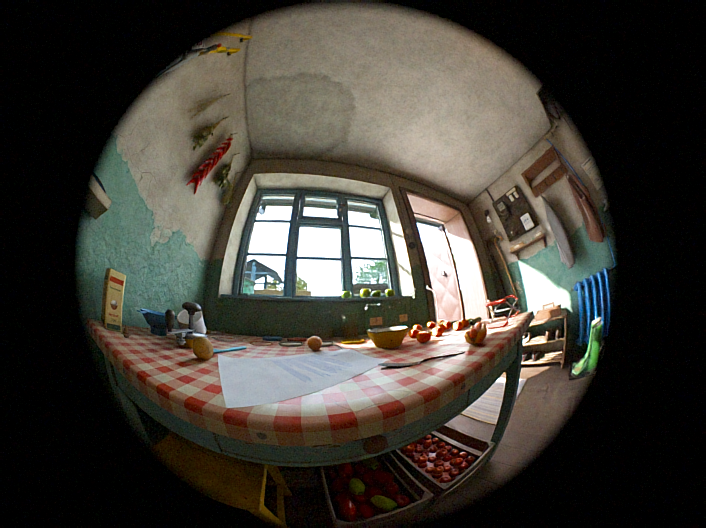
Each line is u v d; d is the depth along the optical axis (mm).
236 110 472
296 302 773
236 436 56
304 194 1232
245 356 275
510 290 1094
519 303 952
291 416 93
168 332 148
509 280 1118
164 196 266
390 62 319
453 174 1253
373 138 985
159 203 249
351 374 213
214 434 68
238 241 923
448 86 382
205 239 633
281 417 88
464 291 1464
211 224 675
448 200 1537
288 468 245
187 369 115
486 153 853
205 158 442
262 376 181
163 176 222
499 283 1256
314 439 77
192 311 261
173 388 57
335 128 890
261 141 886
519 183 817
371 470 259
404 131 888
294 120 773
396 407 106
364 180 1221
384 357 303
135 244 165
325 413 104
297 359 306
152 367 60
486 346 194
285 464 77
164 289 324
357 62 346
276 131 833
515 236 1008
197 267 573
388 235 1297
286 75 391
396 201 1225
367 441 101
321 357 332
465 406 160
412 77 406
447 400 113
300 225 1148
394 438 125
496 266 1264
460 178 1284
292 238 1073
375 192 1335
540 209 634
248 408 89
